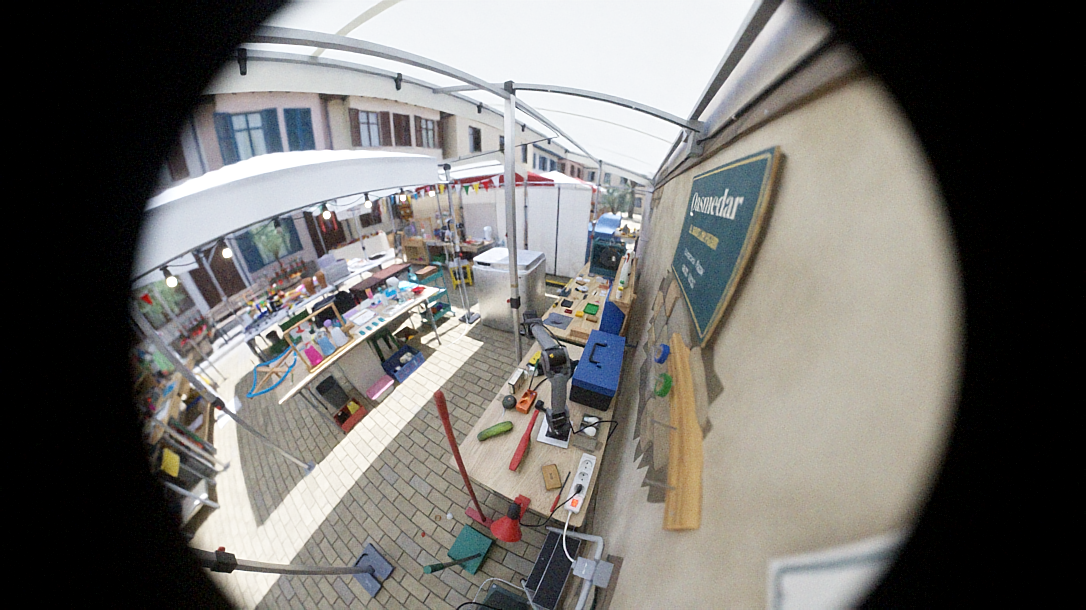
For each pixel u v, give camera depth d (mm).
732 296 310
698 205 523
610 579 297
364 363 1650
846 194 74
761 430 174
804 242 145
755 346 236
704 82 277
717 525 164
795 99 85
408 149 5516
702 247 466
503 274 2196
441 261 4478
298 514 685
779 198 184
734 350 292
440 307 2843
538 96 794
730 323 323
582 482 652
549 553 770
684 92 367
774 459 135
